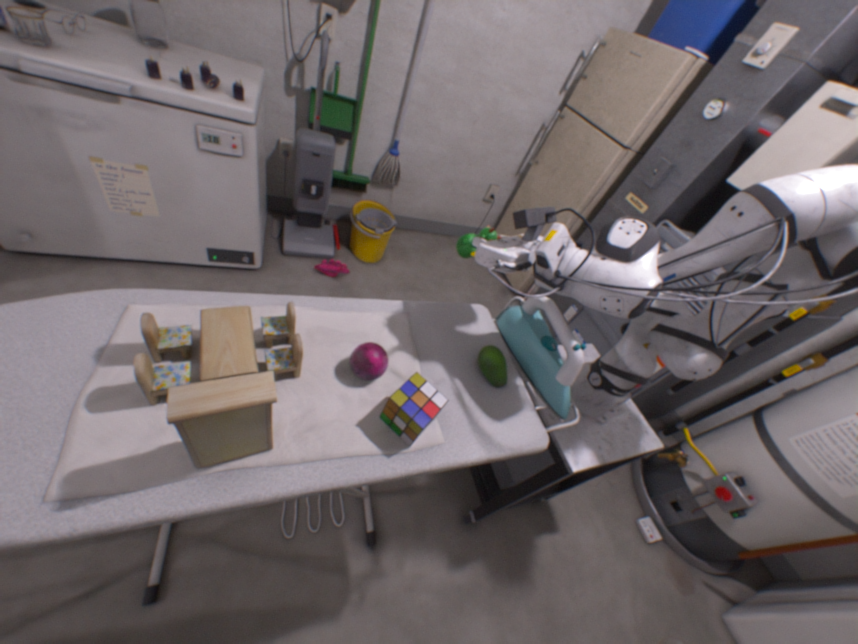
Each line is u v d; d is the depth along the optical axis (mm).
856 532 1105
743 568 1574
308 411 520
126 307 536
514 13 1728
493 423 620
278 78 1692
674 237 1403
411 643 1022
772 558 1604
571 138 1994
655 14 1893
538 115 2177
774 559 1597
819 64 1116
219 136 1264
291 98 1771
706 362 693
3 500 352
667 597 1368
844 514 1093
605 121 1782
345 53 1682
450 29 1713
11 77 1021
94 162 1240
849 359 1406
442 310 786
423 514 1276
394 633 1024
